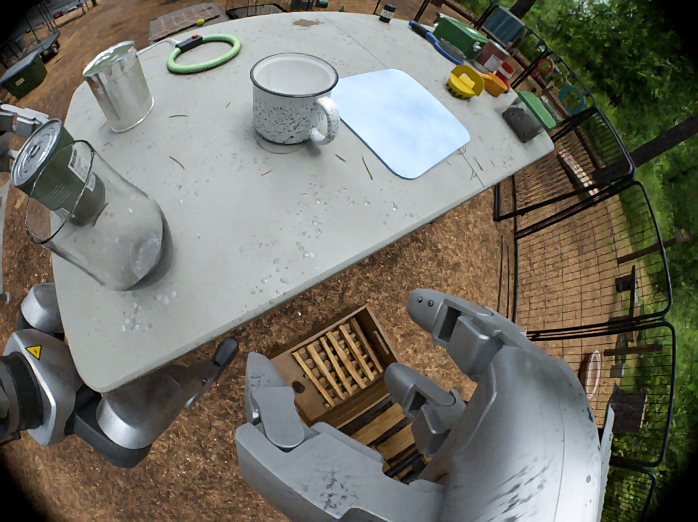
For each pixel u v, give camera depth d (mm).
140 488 437
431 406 114
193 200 213
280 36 324
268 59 196
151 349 165
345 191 261
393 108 321
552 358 54
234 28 308
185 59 257
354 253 245
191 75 252
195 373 460
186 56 260
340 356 839
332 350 881
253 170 239
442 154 320
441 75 418
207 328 188
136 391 208
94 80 107
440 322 123
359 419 775
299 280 223
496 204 1392
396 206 275
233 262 211
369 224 259
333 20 392
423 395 123
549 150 512
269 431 52
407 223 272
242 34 305
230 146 239
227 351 778
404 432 778
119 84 139
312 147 266
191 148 225
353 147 282
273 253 223
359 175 272
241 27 313
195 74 254
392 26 460
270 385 73
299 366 832
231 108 253
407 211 277
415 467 433
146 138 211
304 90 256
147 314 172
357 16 433
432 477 50
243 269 212
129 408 174
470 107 406
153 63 239
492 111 439
